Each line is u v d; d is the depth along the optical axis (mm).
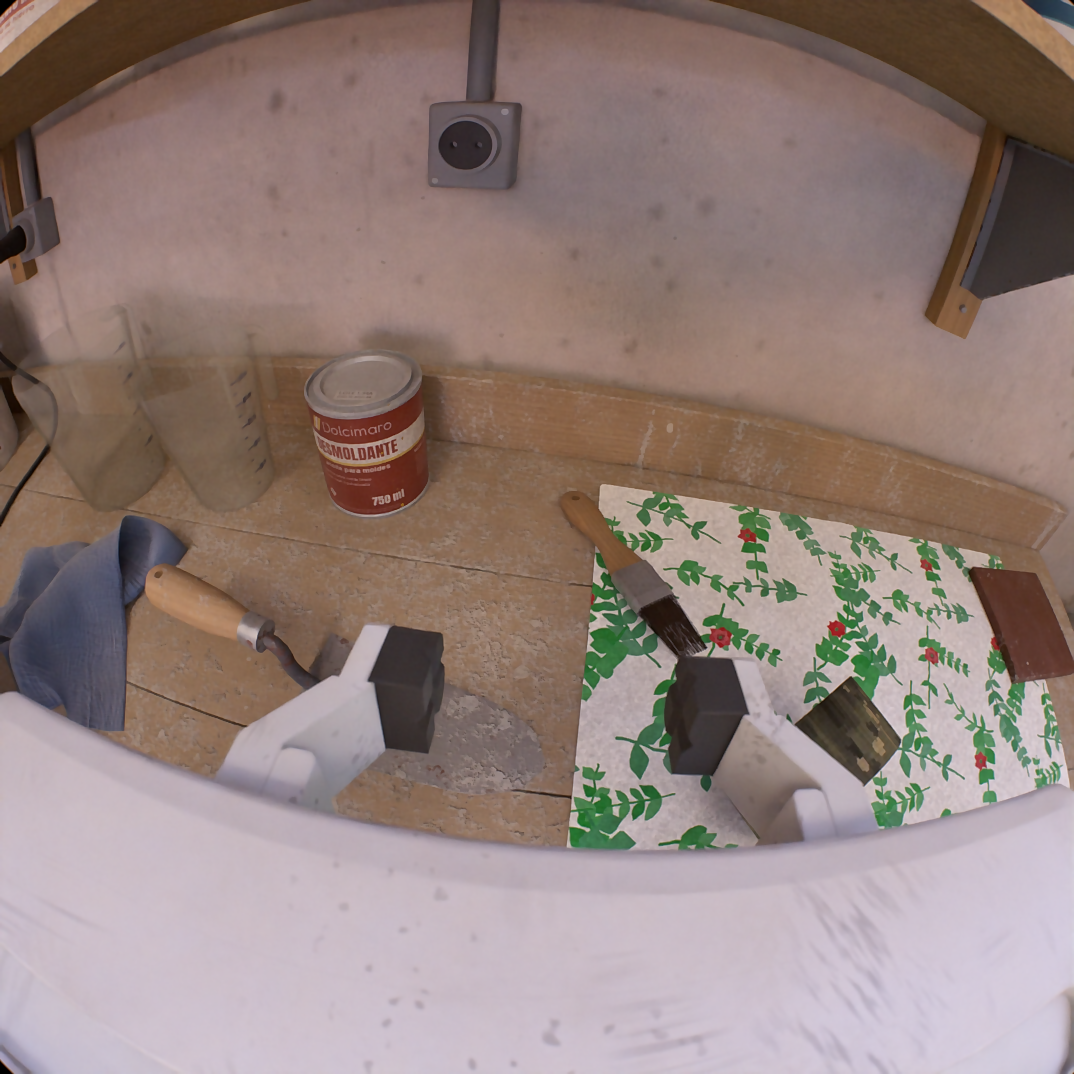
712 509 507
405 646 91
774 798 77
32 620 299
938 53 132
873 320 411
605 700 369
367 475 429
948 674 392
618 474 533
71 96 215
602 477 528
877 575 468
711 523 494
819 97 271
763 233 376
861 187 320
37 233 339
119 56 174
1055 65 54
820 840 53
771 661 398
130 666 340
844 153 302
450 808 311
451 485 504
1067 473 466
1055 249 209
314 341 509
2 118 134
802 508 526
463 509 484
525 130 338
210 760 306
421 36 274
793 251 382
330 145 349
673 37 260
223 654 363
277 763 64
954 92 190
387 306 475
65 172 315
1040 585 463
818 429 488
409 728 88
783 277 402
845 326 423
